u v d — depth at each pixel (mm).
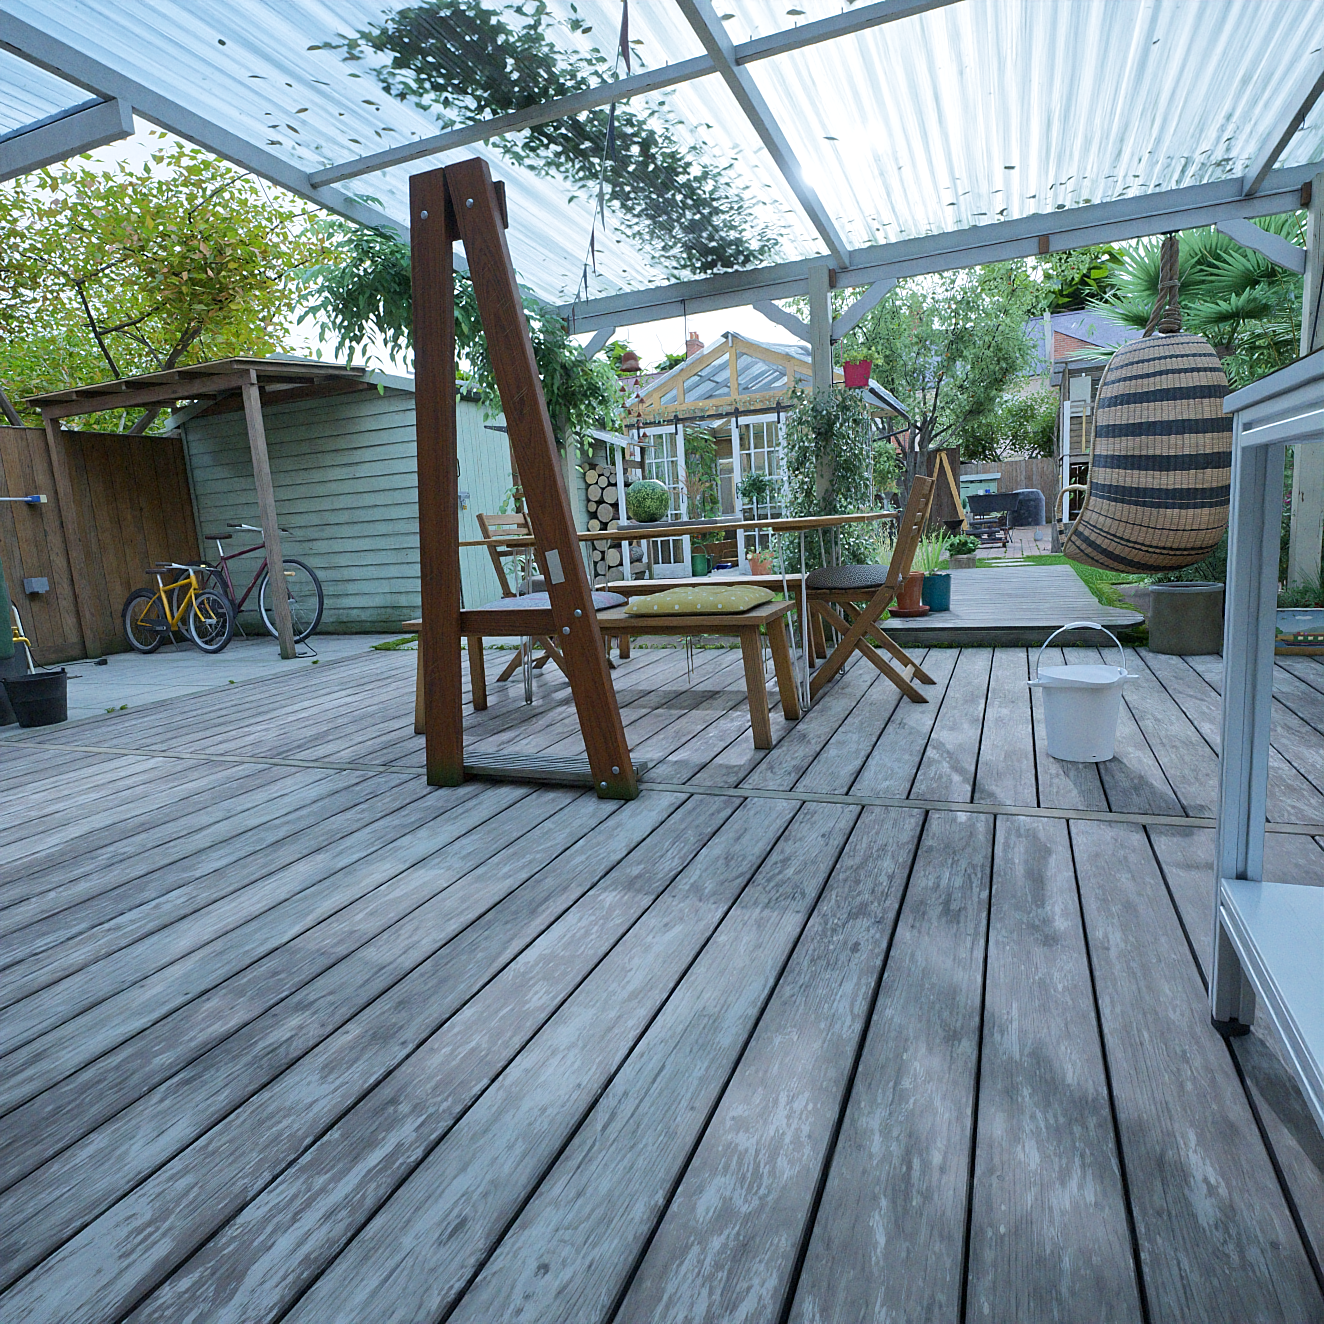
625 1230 923
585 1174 1007
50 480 6433
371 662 5408
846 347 16450
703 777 2524
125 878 2037
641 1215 942
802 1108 1091
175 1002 1456
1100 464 4287
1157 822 1944
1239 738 1109
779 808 2209
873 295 4629
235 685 4855
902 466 16519
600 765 2370
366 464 6729
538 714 3557
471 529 6986
